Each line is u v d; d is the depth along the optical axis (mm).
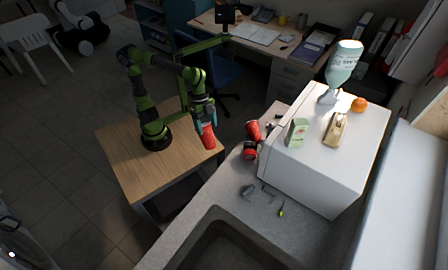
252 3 2519
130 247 1704
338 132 810
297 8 2280
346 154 807
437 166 840
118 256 1665
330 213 881
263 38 2147
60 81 2904
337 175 755
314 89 1026
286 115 926
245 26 2291
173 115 1317
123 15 4069
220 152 1287
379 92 1739
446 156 868
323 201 857
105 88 2827
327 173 759
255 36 2169
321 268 825
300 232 902
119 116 2534
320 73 2174
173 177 1168
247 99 2725
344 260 842
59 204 1904
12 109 2587
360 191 720
